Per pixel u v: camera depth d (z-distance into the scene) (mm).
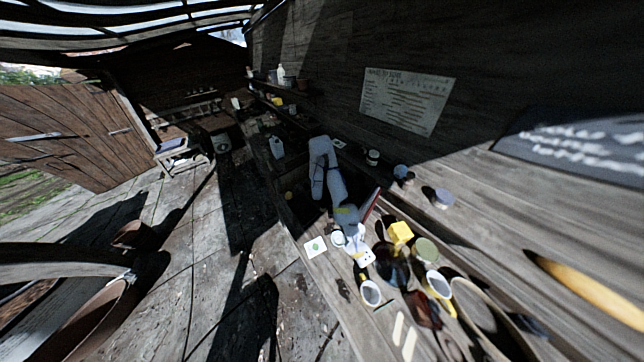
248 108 2858
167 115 2279
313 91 1168
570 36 274
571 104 292
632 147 272
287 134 1811
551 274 341
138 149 2234
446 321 464
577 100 287
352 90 894
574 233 347
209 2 1118
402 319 471
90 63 1309
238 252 1294
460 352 418
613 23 254
